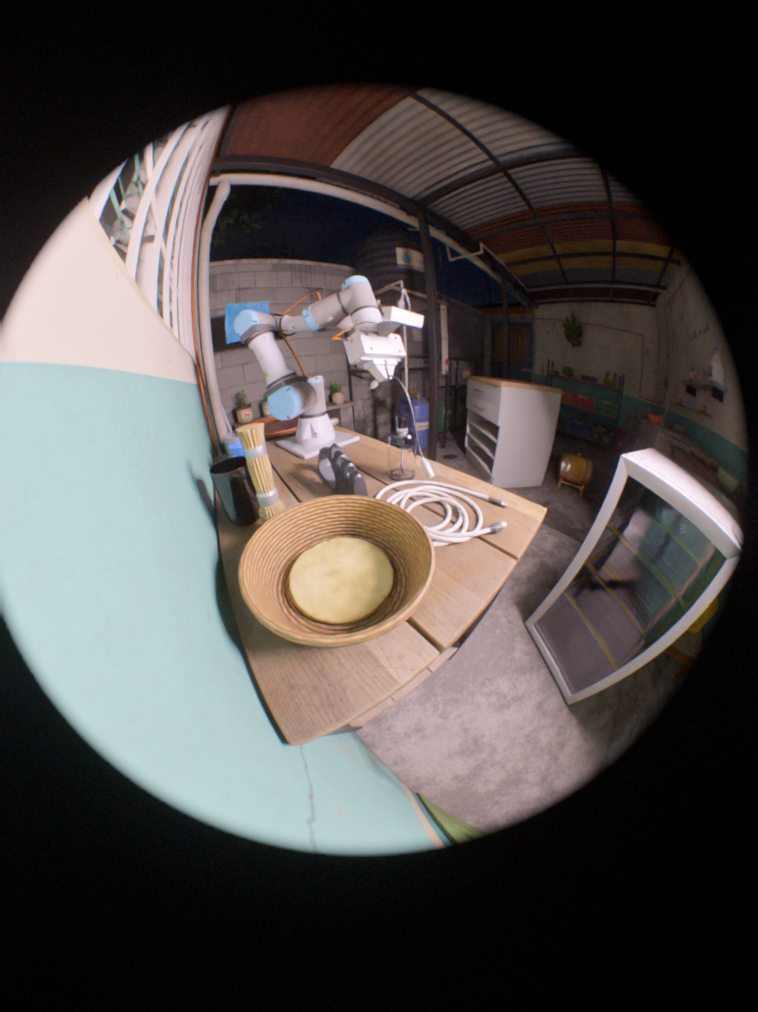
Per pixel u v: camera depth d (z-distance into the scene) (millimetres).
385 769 229
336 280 1997
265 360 491
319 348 2230
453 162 407
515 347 4542
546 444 1544
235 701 86
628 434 1398
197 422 510
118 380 93
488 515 336
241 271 1428
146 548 96
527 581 909
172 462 213
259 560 230
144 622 59
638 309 1032
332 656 164
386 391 2966
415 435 439
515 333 4369
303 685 135
